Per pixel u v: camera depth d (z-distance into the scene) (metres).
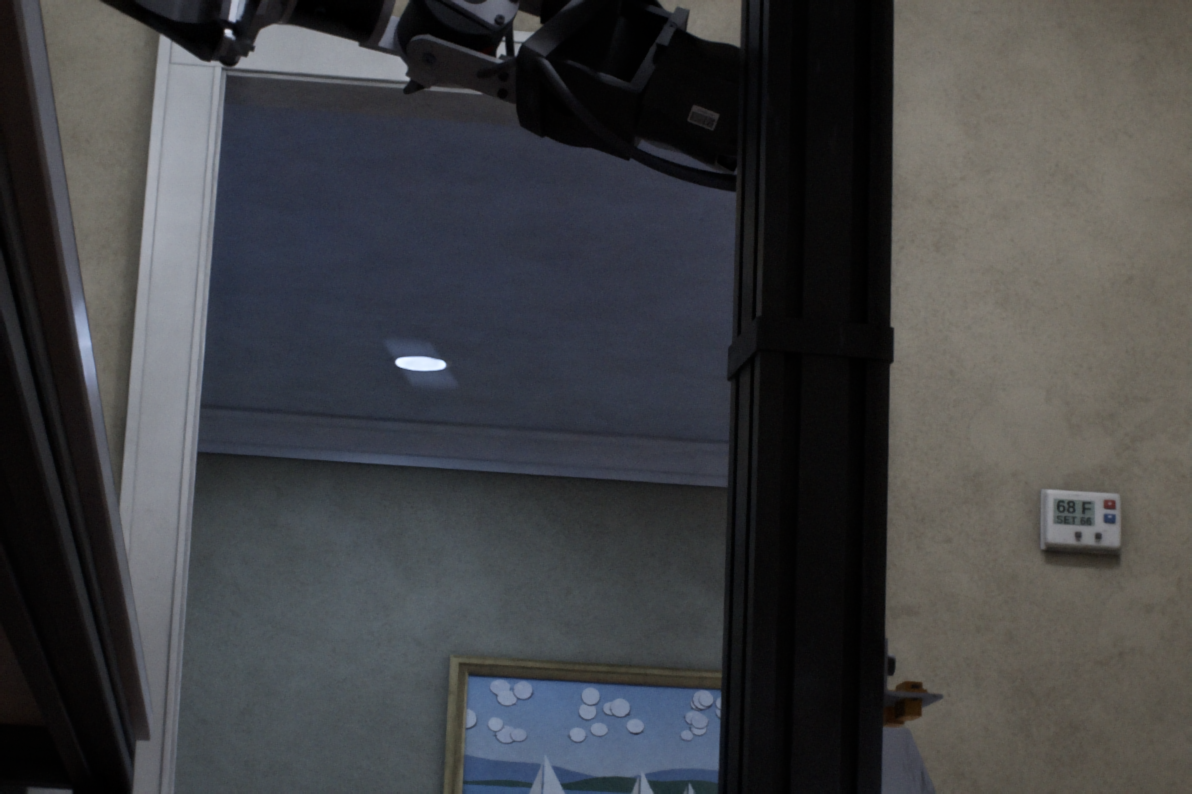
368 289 8.392
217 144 4.850
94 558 1.395
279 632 9.799
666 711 9.902
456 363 9.164
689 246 7.869
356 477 9.960
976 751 4.777
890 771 1.317
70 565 1.216
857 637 1.337
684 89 1.592
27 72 0.750
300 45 4.897
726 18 5.028
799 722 1.315
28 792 4.548
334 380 9.432
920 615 4.820
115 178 4.818
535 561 9.972
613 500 10.059
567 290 8.325
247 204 7.655
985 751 4.779
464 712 9.799
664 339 8.794
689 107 1.591
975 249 4.987
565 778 9.802
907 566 4.837
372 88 4.924
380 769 9.734
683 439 10.025
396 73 4.907
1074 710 4.816
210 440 9.904
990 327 4.956
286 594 9.833
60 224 0.891
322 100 4.990
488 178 7.373
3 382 0.905
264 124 7.033
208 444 9.906
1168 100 5.103
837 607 1.331
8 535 1.195
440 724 9.797
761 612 1.324
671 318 8.567
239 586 9.818
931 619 4.821
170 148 4.825
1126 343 4.983
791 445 1.354
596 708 9.873
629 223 7.692
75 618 1.335
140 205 4.812
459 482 10.003
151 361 4.735
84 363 1.057
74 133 4.827
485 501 9.999
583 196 7.486
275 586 9.835
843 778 1.321
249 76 4.887
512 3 1.644
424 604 9.887
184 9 1.663
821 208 1.375
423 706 9.804
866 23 1.411
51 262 0.917
